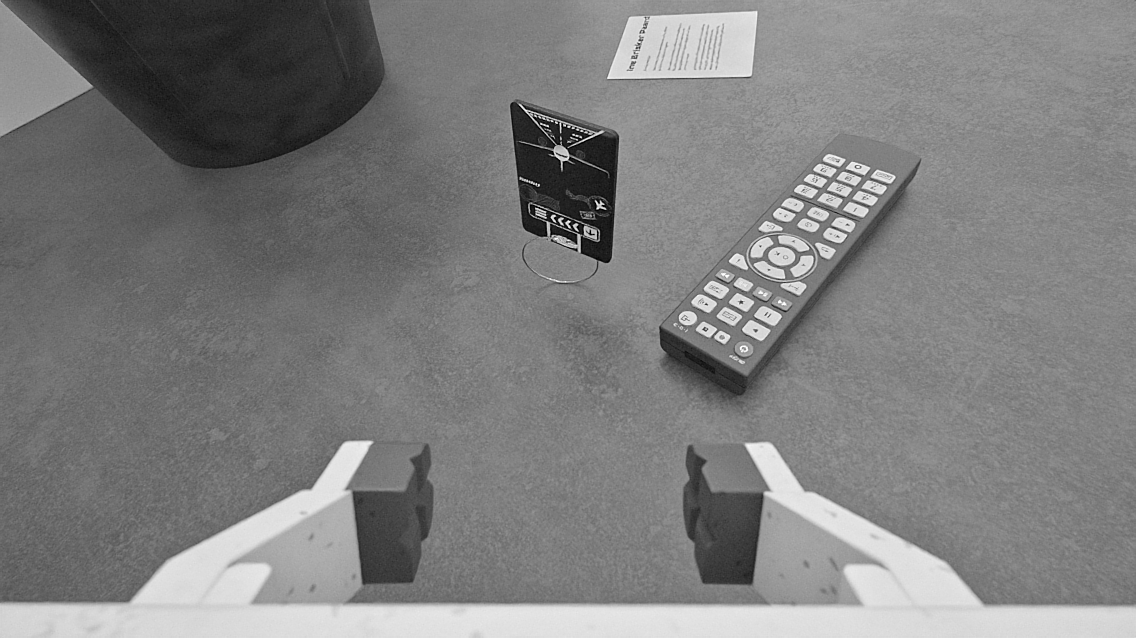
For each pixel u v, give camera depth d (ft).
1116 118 1.160
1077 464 0.769
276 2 1.304
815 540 0.271
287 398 1.043
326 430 0.987
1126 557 0.696
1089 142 1.130
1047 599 0.682
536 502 0.851
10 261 1.448
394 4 2.082
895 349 0.916
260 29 1.315
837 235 0.985
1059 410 0.817
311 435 0.986
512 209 1.273
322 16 1.410
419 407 0.987
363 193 1.396
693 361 0.925
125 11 1.185
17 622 0.181
